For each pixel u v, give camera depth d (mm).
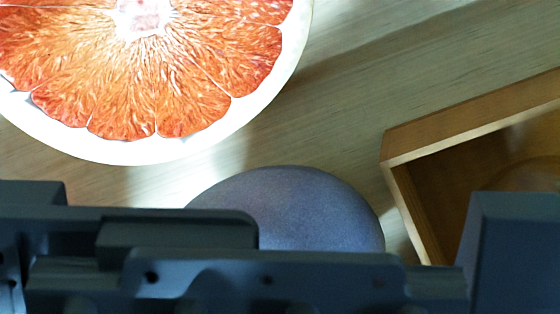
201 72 301
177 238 172
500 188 336
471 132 299
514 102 306
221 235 173
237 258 165
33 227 175
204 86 304
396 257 167
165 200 364
